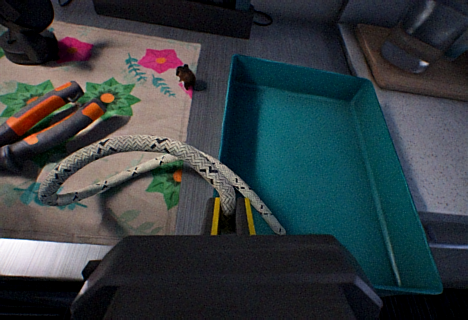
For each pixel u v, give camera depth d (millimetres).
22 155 259
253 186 300
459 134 425
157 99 354
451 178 366
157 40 427
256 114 366
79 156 157
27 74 340
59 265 227
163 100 355
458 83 503
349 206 307
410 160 373
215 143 330
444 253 605
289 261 94
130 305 78
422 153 385
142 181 284
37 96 323
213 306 79
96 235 245
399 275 267
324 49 500
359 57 506
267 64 369
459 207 340
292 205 295
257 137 343
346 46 523
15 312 914
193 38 448
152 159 282
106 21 433
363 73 477
